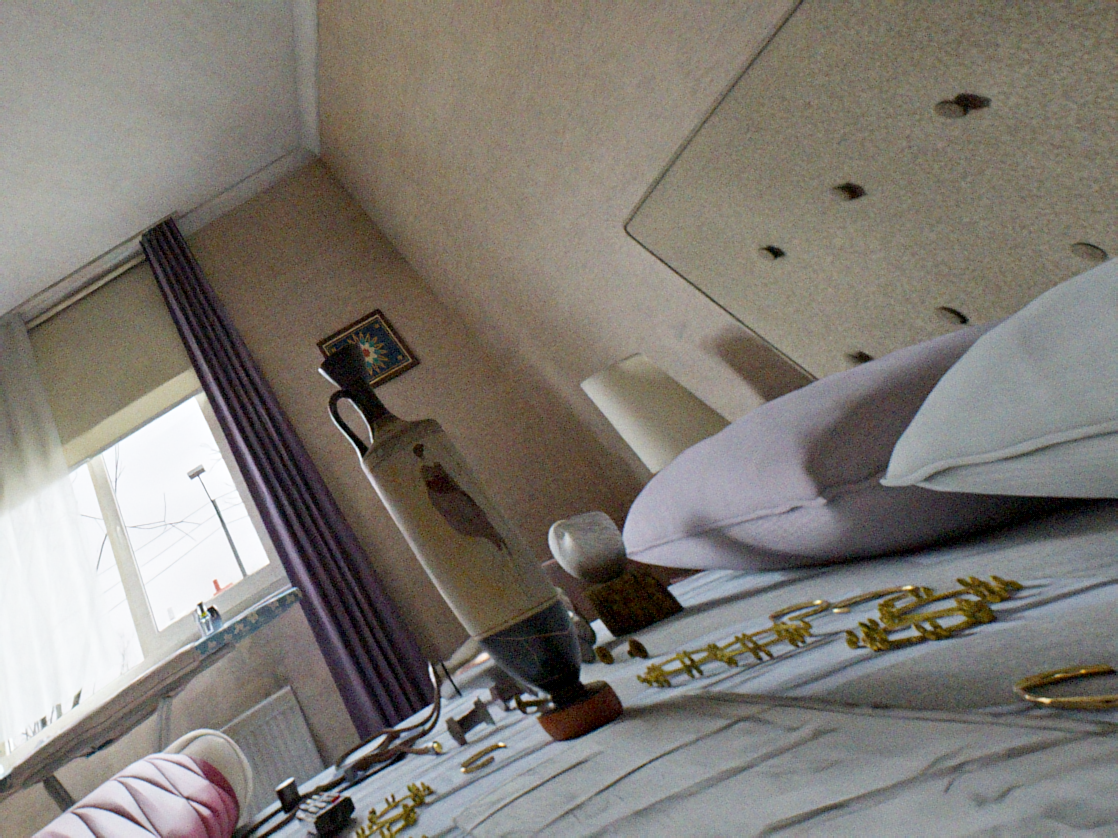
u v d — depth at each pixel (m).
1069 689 0.385
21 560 2.785
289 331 3.086
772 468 0.779
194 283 3.207
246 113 3.150
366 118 2.759
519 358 2.537
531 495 2.492
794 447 0.766
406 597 2.445
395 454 0.756
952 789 0.324
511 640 0.661
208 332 3.084
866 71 1.020
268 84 3.063
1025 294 1.002
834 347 1.274
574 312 2.062
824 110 1.088
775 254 1.268
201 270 3.243
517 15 1.668
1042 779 0.310
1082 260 0.937
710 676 0.629
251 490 2.669
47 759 2.019
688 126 1.399
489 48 1.820
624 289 1.808
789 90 1.113
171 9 2.492
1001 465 0.566
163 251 3.452
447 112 2.158
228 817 1.057
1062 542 0.625
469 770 0.695
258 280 3.279
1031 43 0.882
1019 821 0.291
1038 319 0.548
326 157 3.466
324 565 2.470
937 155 1.004
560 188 1.832
